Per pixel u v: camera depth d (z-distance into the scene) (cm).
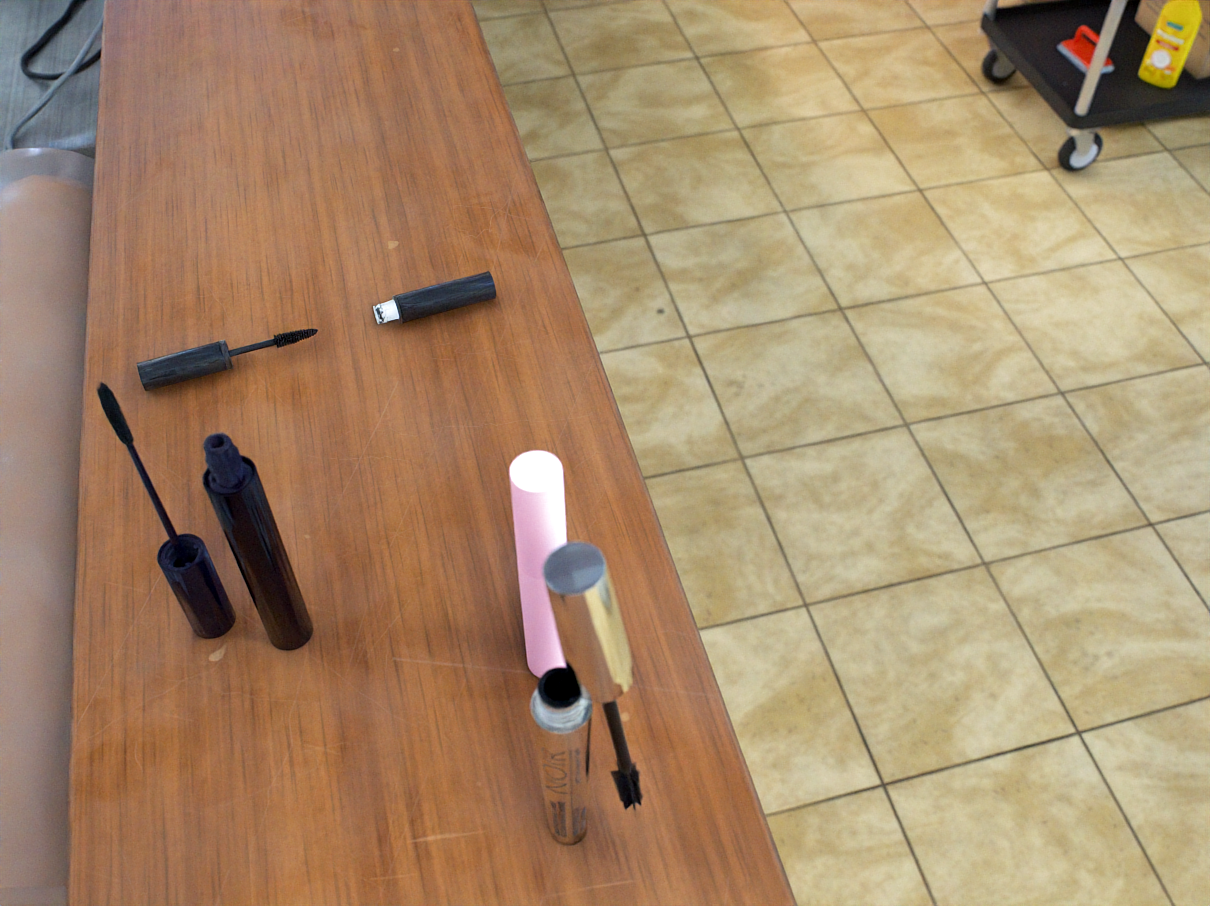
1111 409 205.5
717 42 283.6
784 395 207.7
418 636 41.1
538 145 256.1
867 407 205.8
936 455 198.7
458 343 50.5
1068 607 178.9
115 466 46.1
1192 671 171.5
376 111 61.9
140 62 65.2
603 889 35.3
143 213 56.4
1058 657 173.2
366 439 47.0
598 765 38.0
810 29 287.6
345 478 45.7
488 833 36.5
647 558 43.2
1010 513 190.7
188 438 47.1
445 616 41.6
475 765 38.0
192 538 38.6
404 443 46.9
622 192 245.3
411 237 55.1
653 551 43.4
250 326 51.3
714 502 192.3
